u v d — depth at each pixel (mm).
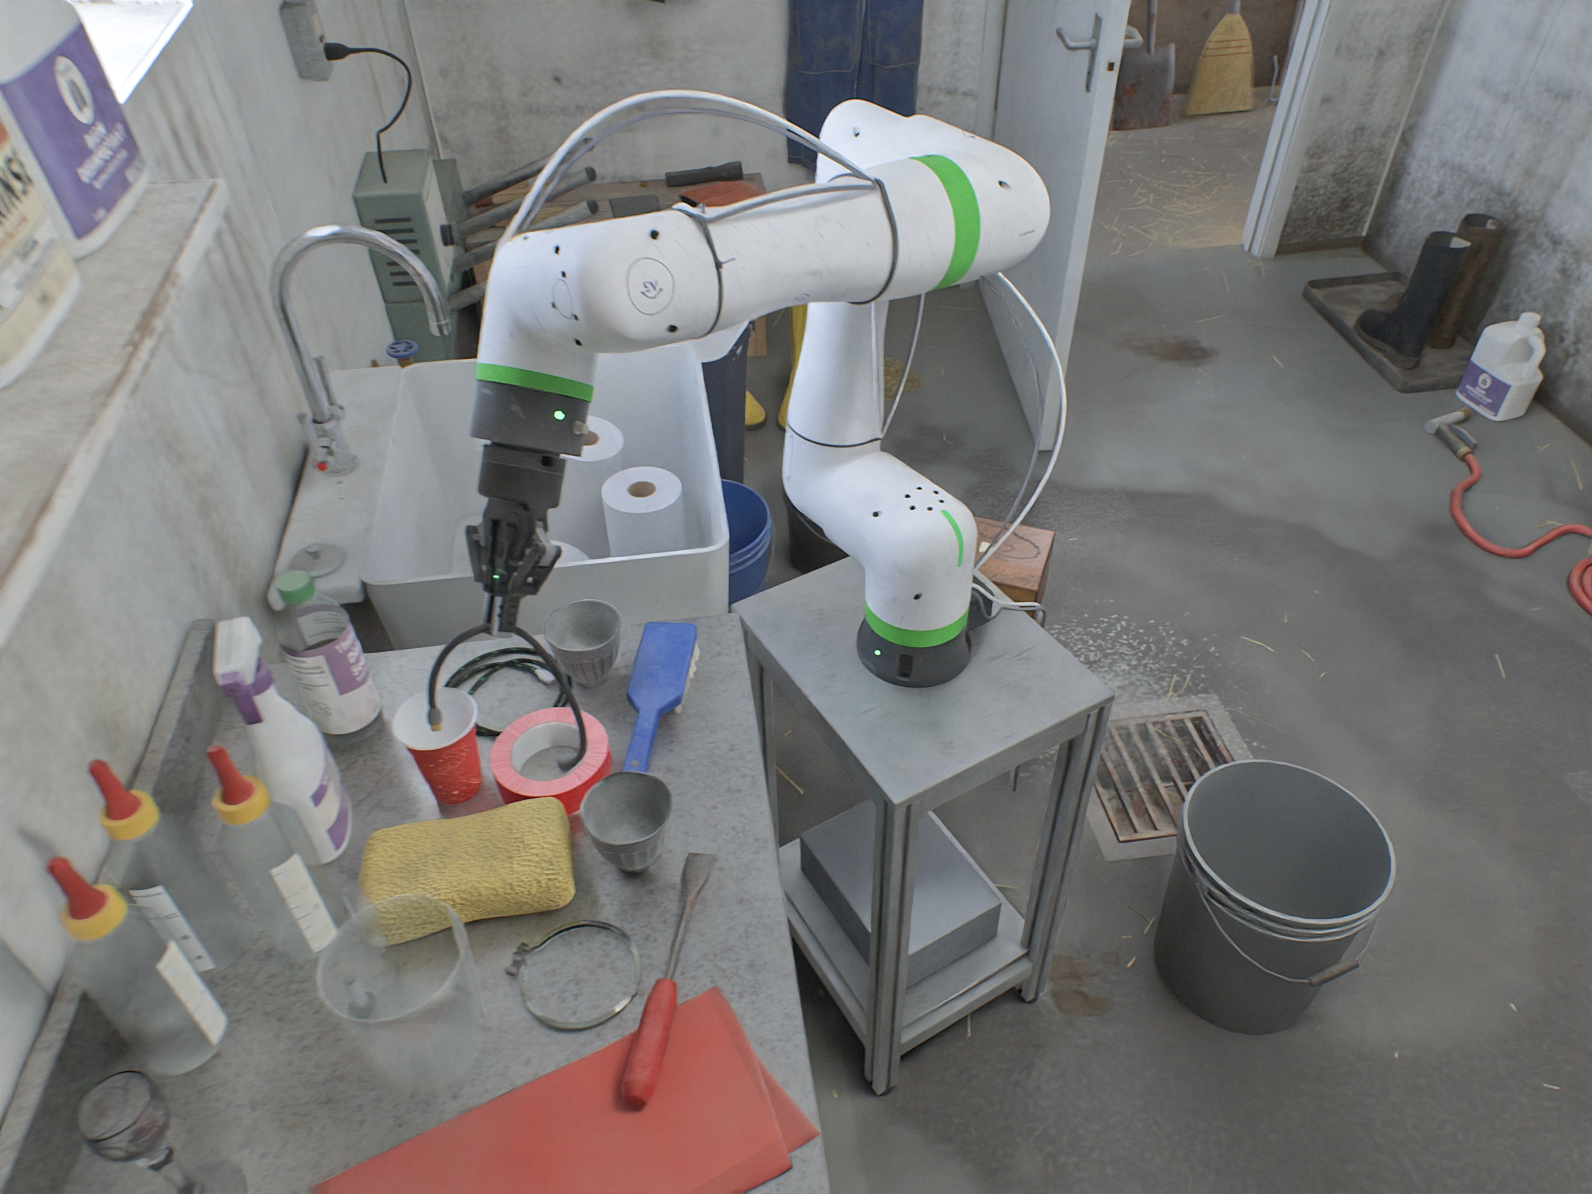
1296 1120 1854
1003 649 1555
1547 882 2172
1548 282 3250
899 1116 1859
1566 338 3207
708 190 3352
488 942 1085
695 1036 1011
